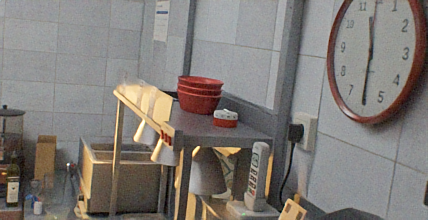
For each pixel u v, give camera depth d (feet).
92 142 8.714
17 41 10.026
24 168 10.514
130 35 10.701
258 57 5.376
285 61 4.568
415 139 3.199
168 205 7.809
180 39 8.061
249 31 5.621
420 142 3.158
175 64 8.251
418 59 3.031
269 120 4.854
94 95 10.690
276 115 4.666
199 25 7.222
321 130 4.190
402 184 3.287
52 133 10.559
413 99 3.231
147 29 10.225
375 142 3.553
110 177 7.644
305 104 4.446
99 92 10.711
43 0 10.040
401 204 3.286
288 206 3.739
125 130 11.037
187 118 5.193
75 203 9.107
